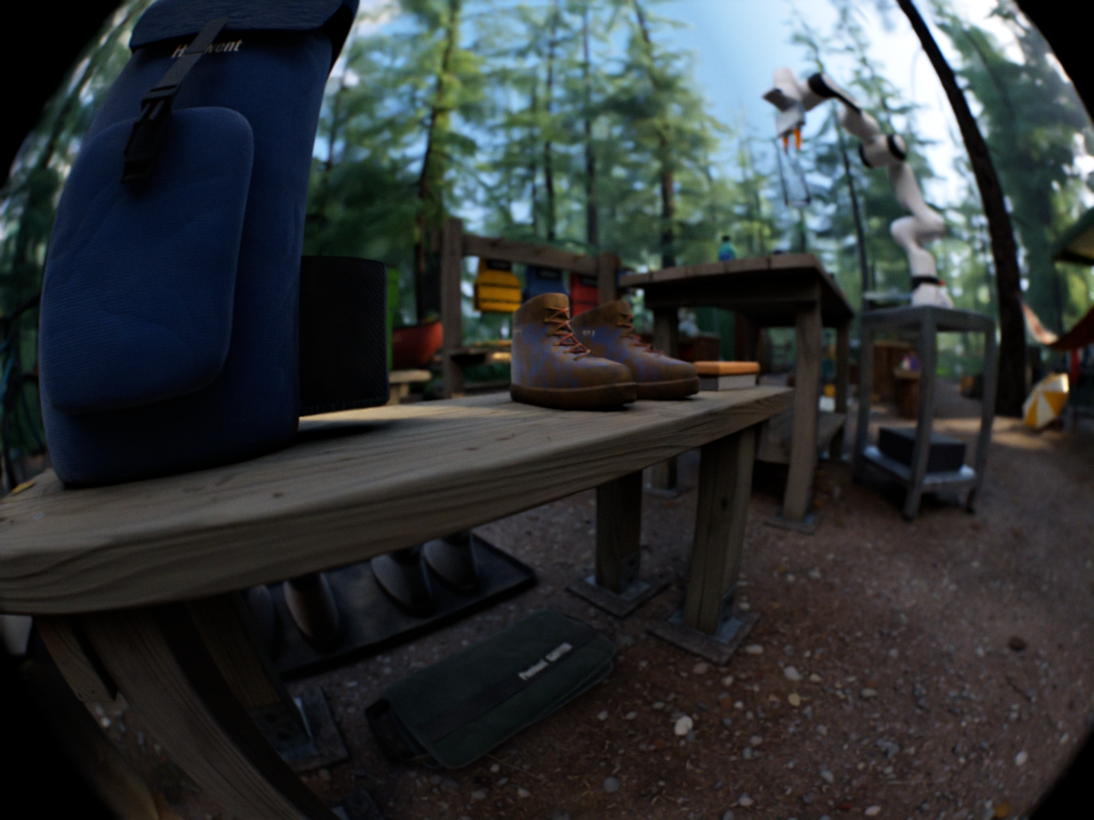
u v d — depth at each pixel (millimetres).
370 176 5281
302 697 398
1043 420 1652
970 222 15485
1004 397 2560
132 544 79
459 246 1953
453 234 1915
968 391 4704
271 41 129
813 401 972
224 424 186
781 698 430
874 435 2133
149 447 141
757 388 648
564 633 595
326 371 263
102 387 95
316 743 319
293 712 320
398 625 638
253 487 156
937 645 402
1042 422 1665
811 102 760
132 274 101
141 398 120
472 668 498
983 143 1852
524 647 558
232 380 188
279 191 194
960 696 262
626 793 310
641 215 14240
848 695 389
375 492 169
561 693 463
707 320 6948
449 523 198
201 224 129
